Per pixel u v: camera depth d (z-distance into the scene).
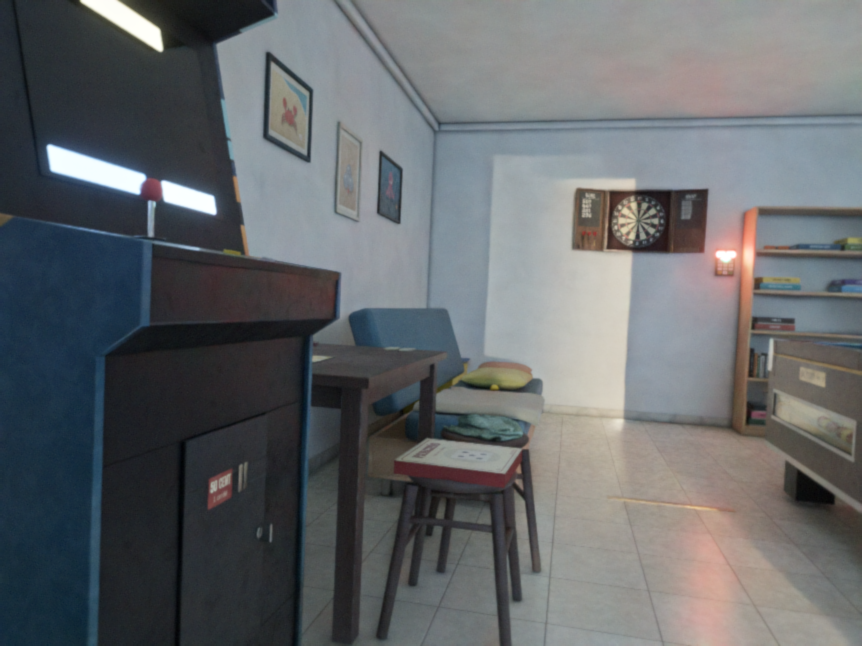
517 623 1.851
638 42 3.822
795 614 1.986
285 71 2.812
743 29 3.587
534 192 5.596
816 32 3.584
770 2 3.267
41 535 0.759
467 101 5.075
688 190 5.233
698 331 5.317
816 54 3.880
